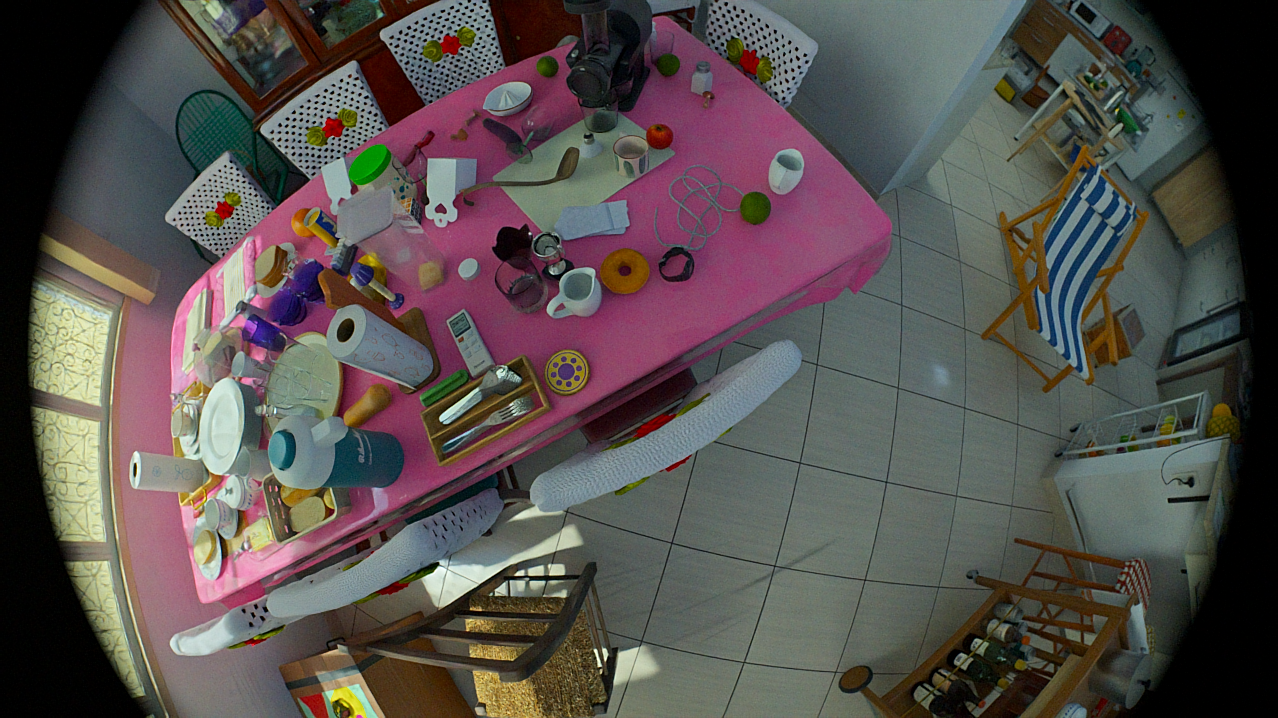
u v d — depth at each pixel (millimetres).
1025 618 976
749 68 1004
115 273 606
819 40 1403
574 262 806
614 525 1356
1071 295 1253
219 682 518
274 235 900
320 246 867
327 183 832
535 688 833
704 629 1225
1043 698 464
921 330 1540
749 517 1347
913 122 1248
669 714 1115
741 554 1307
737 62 1035
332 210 870
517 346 754
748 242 808
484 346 743
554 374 712
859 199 830
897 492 1338
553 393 715
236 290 825
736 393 511
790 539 1314
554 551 1331
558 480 485
